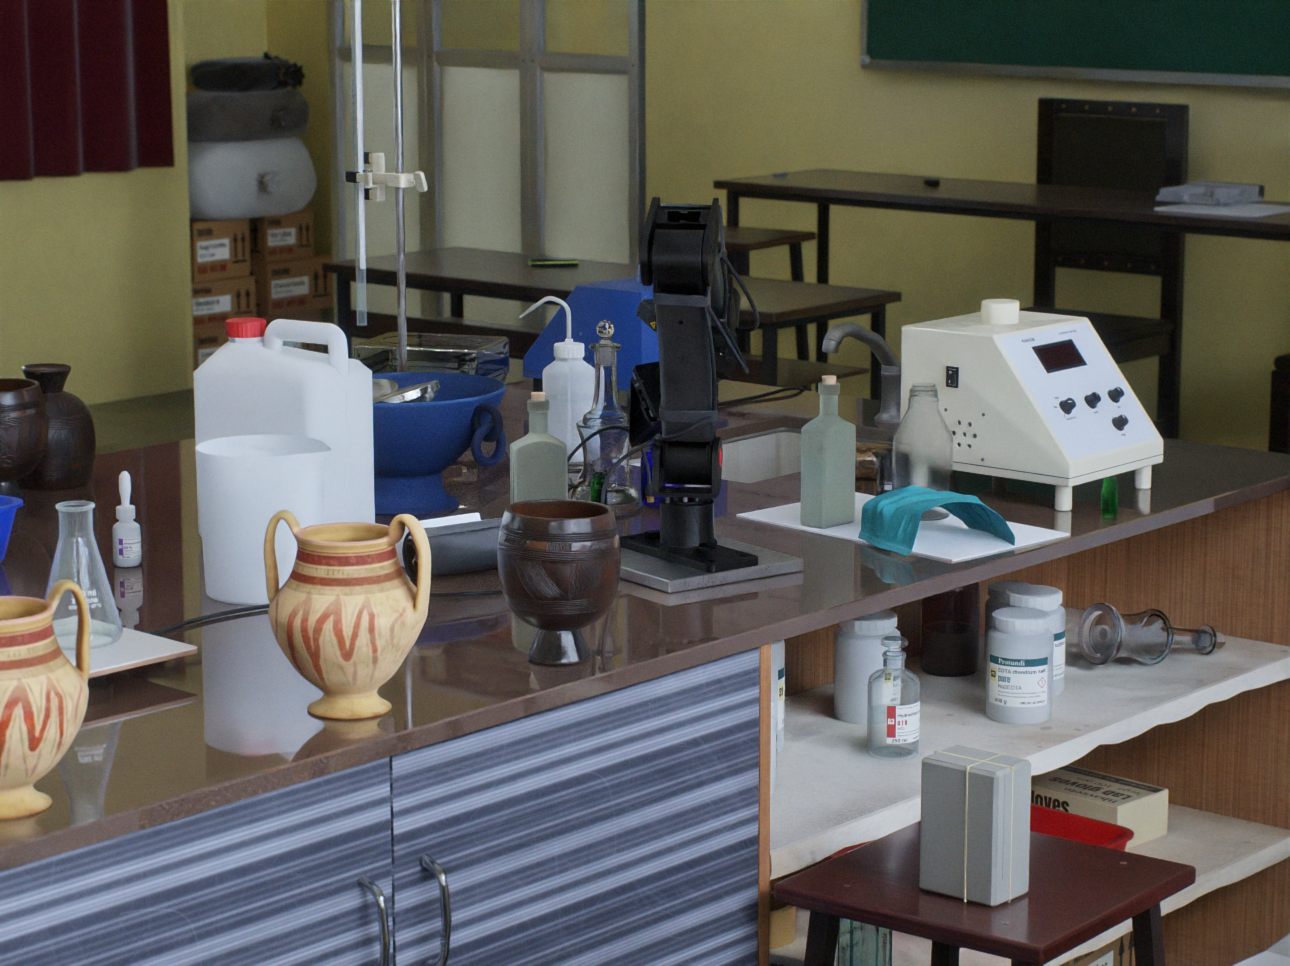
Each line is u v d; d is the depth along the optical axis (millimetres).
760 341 9934
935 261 9424
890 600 3448
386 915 2849
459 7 10611
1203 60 8680
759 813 3330
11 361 9896
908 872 3330
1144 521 3855
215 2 11081
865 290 7260
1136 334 8559
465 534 3518
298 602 2871
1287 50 8499
